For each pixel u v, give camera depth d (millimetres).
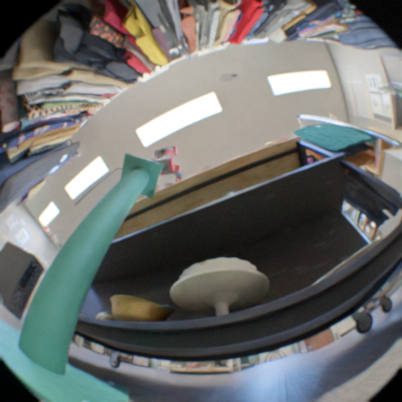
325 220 583
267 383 301
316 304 194
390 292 1017
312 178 513
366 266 179
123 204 533
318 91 1573
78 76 373
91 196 2486
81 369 211
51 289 187
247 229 634
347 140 627
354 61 731
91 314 660
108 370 428
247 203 567
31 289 465
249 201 562
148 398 164
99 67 474
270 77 1537
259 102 1788
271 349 549
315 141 768
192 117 1883
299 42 1108
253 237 661
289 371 415
